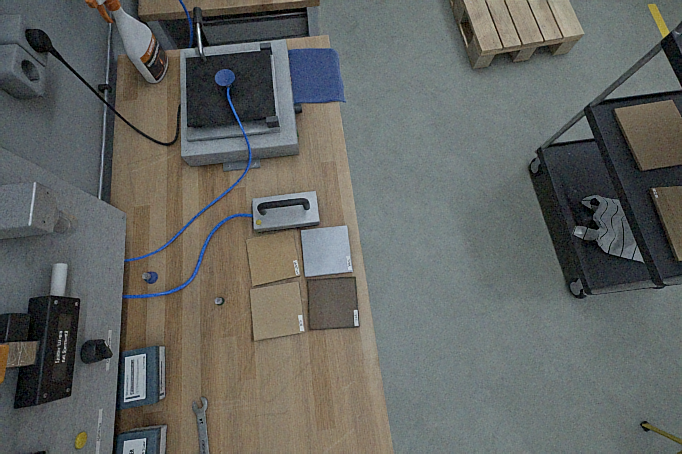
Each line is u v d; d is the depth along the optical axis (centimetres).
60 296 51.2
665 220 131.0
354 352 81.0
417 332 168.1
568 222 168.6
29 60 67.7
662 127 142.5
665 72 211.7
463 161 194.9
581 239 166.2
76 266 59.2
